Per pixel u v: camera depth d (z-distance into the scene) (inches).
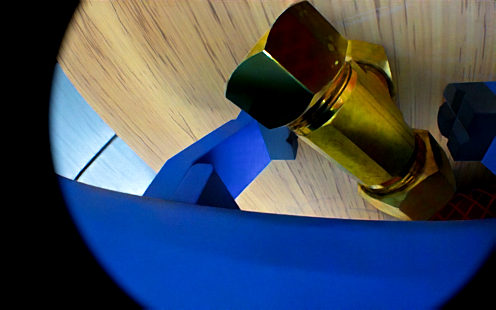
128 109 5.00
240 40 3.10
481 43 2.32
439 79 2.78
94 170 7.08
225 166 2.12
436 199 2.00
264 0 2.65
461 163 3.67
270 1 2.64
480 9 2.08
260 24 2.88
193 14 2.98
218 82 3.74
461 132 2.10
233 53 3.28
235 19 2.90
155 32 3.32
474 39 2.32
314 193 5.50
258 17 2.82
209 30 3.10
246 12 2.80
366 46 2.55
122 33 3.48
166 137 5.40
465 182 3.98
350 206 5.54
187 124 4.79
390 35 2.58
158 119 4.95
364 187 2.37
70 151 6.34
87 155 6.92
